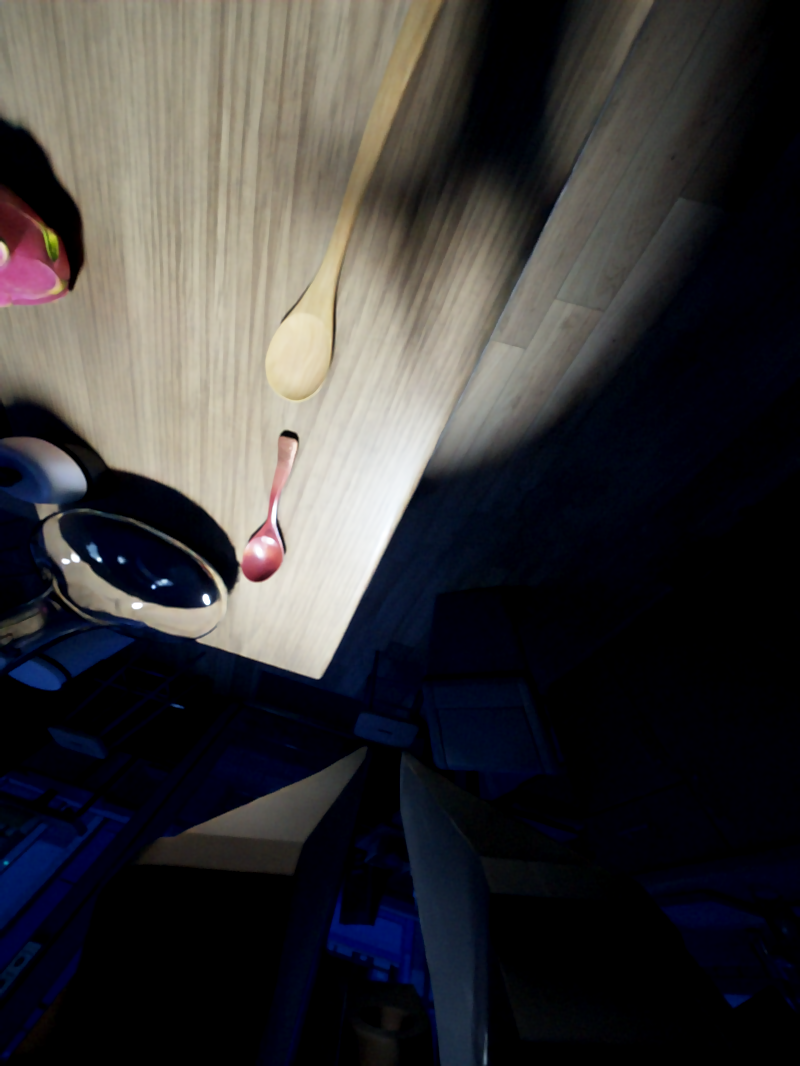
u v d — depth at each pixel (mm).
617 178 771
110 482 298
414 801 87
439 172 156
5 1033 1165
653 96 700
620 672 1325
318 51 143
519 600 1503
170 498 299
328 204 170
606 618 1465
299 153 162
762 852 716
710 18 639
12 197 167
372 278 183
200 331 216
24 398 270
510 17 130
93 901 1488
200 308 208
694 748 950
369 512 267
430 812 74
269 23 142
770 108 681
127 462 286
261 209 176
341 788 75
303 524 286
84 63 159
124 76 159
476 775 1483
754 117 690
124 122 168
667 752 1013
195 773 2058
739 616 941
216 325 212
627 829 979
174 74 155
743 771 825
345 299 191
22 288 176
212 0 141
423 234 169
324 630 360
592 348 952
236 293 200
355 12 136
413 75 142
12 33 158
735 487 1079
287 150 162
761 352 888
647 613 1409
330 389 220
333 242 167
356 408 223
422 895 71
